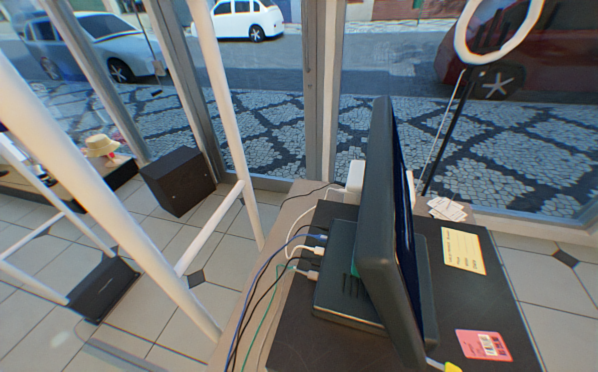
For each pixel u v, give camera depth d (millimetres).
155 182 1780
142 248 330
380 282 178
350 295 424
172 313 1429
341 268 458
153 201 2223
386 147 273
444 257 505
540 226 1636
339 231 527
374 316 389
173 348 1287
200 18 380
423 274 439
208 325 535
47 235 1972
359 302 408
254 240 1811
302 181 887
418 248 482
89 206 263
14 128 198
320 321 424
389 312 205
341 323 411
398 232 211
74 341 1342
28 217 2155
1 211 2241
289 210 776
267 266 622
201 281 1577
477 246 521
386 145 276
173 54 1595
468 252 511
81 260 1761
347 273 450
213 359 473
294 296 461
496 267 483
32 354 1304
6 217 2172
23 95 194
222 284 1552
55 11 1667
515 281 1455
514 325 402
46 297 1554
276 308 517
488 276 469
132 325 1390
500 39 796
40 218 2135
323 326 418
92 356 1280
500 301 433
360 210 213
